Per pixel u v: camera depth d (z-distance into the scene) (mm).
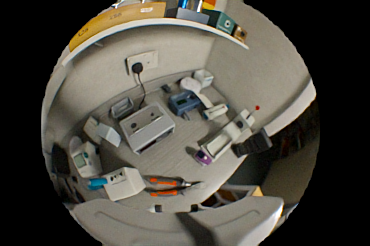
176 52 328
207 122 404
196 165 316
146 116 287
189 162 318
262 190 859
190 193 267
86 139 271
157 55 269
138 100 403
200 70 473
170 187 269
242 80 357
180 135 359
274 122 277
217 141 348
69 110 163
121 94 334
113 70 231
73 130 220
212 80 527
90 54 107
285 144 1229
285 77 136
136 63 242
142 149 268
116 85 294
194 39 292
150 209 86
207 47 368
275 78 190
